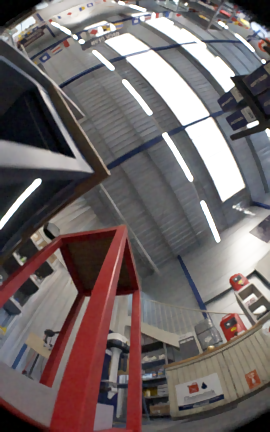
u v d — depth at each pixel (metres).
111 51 4.180
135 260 6.487
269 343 0.673
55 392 0.074
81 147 0.564
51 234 0.843
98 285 0.284
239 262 4.139
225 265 4.475
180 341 1.728
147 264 6.539
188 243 6.541
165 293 5.040
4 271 1.413
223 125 5.510
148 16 1.530
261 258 3.333
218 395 0.456
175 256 6.568
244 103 0.715
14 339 0.897
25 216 0.505
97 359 0.128
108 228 0.690
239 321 1.389
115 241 0.513
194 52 4.038
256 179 6.109
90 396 0.067
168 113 5.286
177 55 4.397
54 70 4.142
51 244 0.584
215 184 5.902
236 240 5.161
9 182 0.176
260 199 6.193
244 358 0.734
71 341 1.657
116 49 4.123
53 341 1.404
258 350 0.702
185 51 4.127
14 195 0.480
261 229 4.544
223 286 3.614
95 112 5.040
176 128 5.118
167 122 5.351
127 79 4.749
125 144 5.448
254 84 0.437
